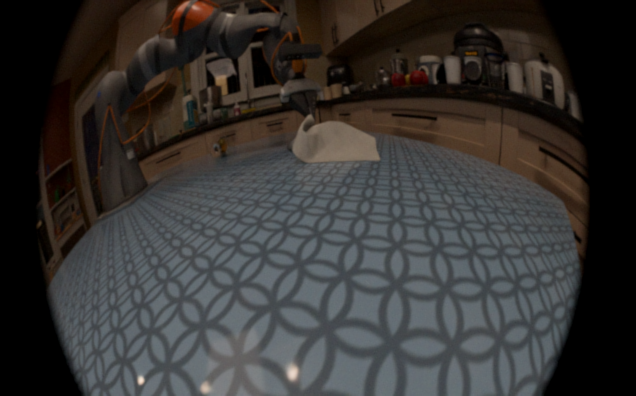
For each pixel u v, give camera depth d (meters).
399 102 0.714
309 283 0.113
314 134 0.396
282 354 0.074
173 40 0.409
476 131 0.388
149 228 0.207
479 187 0.182
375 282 0.105
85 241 0.167
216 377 0.059
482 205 0.145
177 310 0.091
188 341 0.073
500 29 0.318
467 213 0.141
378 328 0.078
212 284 0.116
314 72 1.867
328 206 0.203
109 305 0.069
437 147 0.409
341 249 0.138
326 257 0.133
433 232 0.132
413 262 0.111
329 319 0.089
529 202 0.110
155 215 0.252
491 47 0.311
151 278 0.114
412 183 0.226
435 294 0.084
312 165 0.363
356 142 0.420
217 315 0.093
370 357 0.066
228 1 1.282
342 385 0.058
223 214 0.220
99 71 0.666
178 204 0.283
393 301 0.090
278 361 0.070
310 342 0.078
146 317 0.078
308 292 0.107
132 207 0.335
